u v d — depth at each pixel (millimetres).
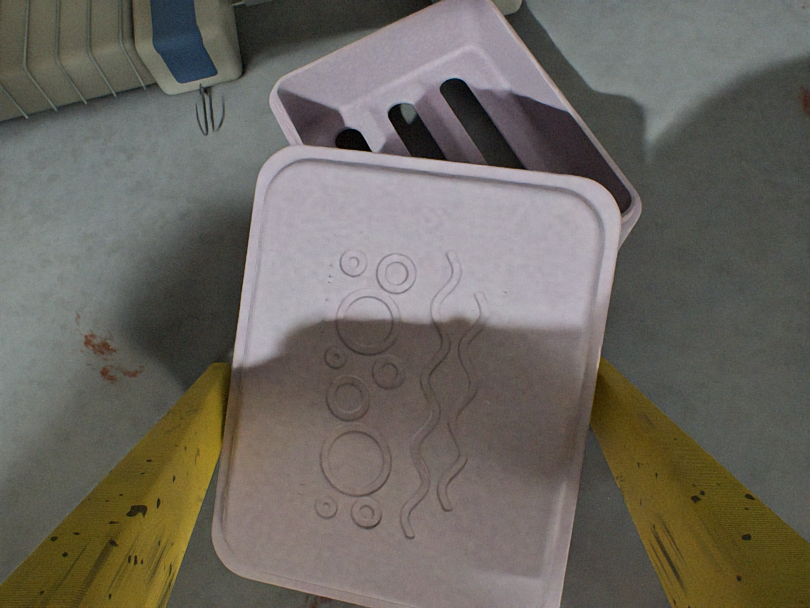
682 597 98
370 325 126
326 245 127
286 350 129
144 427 199
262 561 131
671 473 102
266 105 236
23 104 237
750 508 93
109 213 227
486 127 222
